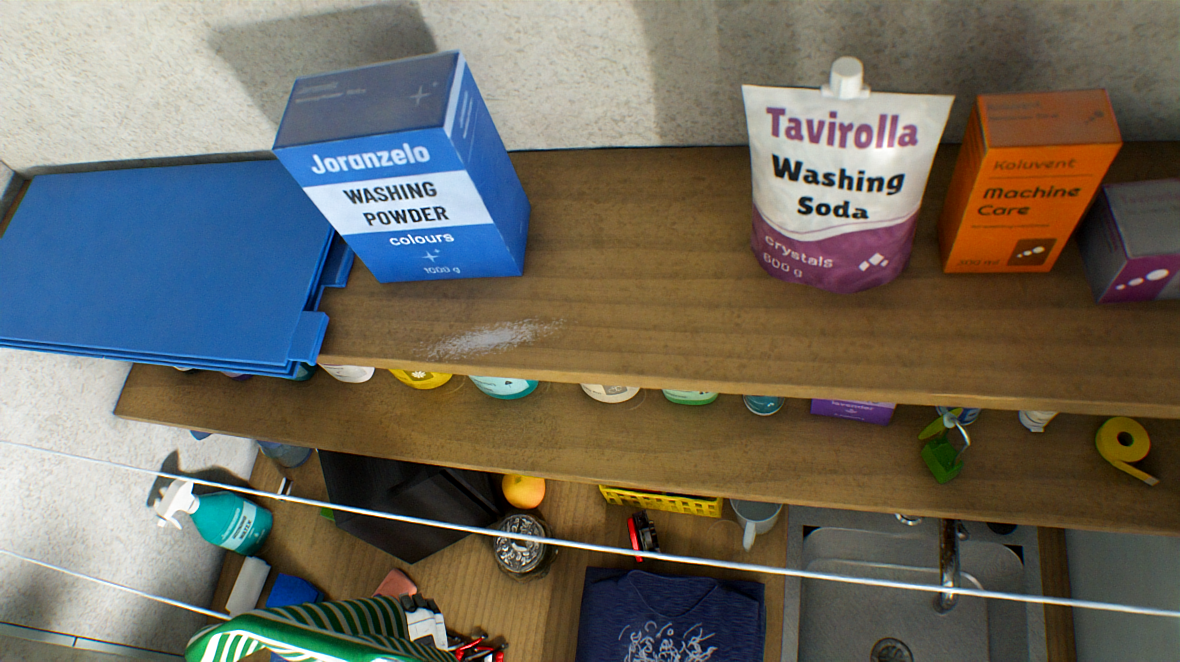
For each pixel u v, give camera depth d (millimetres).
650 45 608
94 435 1168
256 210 807
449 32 642
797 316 591
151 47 733
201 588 1401
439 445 993
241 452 1514
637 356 618
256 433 1092
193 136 860
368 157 566
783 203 530
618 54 624
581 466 921
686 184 682
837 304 585
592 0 581
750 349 591
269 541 1453
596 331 640
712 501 1157
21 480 1042
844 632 1237
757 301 608
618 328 635
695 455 884
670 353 610
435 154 553
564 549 1276
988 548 1093
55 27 732
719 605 1104
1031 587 1027
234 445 1493
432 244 662
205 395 1156
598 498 1300
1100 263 507
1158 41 491
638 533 1233
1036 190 468
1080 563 984
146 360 780
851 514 1156
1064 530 1048
